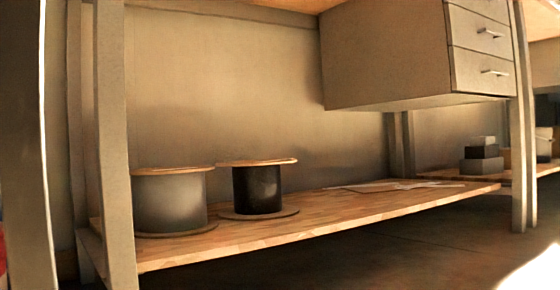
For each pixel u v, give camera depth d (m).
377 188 1.358
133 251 0.524
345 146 1.619
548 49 1.811
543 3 1.325
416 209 0.998
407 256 1.117
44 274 0.304
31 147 0.302
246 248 0.715
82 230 0.955
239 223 0.899
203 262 1.185
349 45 1.320
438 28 1.020
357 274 1.000
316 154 1.532
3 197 0.289
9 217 0.291
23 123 0.299
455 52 0.992
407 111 1.750
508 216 1.506
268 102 1.413
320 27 1.442
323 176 1.550
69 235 1.035
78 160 0.992
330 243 1.337
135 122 1.149
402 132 1.831
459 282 0.869
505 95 1.177
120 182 0.518
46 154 1.007
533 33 1.723
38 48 0.305
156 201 0.794
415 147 1.887
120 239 0.515
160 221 0.795
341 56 1.357
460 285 0.850
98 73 0.503
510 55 1.199
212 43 1.295
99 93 0.504
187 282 1.004
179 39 1.230
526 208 1.297
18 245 0.293
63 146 1.034
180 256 0.644
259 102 1.392
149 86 1.175
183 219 0.808
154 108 1.183
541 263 0.915
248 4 1.300
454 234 1.316
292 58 1.478
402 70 1.138
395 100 1.168
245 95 1.361
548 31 1.675
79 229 0.968
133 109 1.146
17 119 0.296
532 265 0.911
